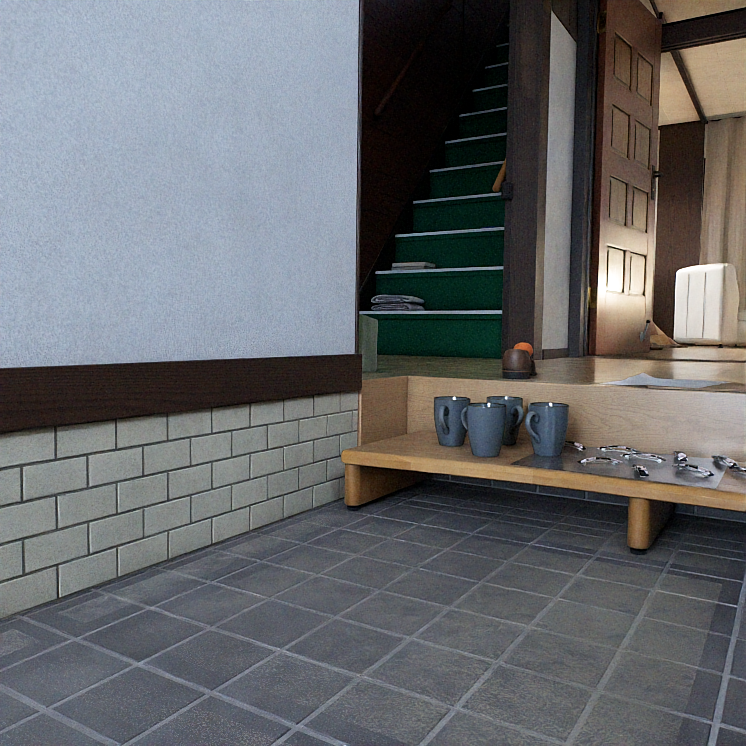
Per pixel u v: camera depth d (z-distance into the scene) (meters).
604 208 3.361
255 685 0.745
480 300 3.241
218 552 1.186
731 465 1.304
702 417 1.430
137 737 0.649
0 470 0.889
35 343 0.924
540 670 0.786
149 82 1.065
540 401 1.611
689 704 0.717
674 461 1.365
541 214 2.888
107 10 0.995
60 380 0.943
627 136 3.549
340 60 1.495
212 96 1.179
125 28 1.023
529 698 0.726
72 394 0.959
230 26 1.207
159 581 1.046
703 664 0.805
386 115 3.558
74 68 0.955
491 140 3.983
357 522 1.383
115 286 1.029
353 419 1.596
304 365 1.411
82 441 0.988
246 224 1.265
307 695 0.726
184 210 1.137
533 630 0.892
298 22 1.367
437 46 4.009
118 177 1.024
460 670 0.784
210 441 1.206
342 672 0.778
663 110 6.999
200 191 1.165
